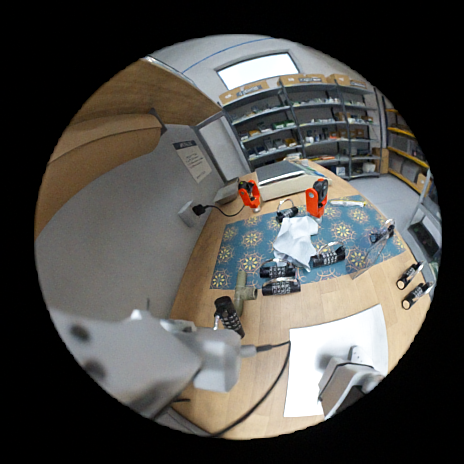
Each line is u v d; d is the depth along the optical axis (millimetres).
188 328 80
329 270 177
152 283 244
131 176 215
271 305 189
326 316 128
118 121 62
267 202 428
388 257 106
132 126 93
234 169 1344
